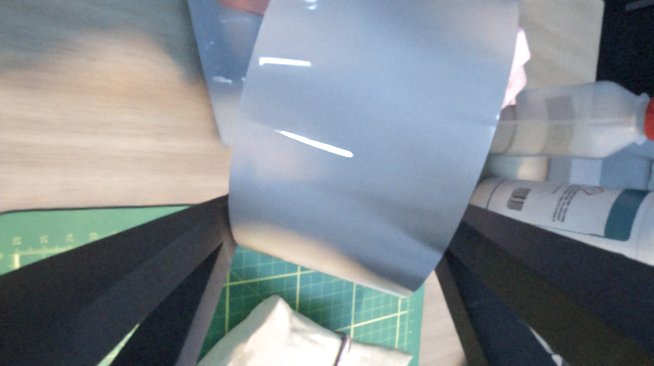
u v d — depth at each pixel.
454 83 0.065
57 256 0.059
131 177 0.187
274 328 0.176
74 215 0.174
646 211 0.232
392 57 0.066
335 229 0.077
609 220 0.245
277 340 0.177
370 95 0.066
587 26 0.431
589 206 0.258
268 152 0.071
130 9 0.179
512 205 0.303
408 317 0.310
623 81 1.394
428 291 0.324
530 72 0.376
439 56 0.066
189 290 0.082
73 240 0.175
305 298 0.251
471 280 0.082
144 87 0.186
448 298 0.086
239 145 0.072
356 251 0.080
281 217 0.079
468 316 0.076
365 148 0.068
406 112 0.066
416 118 0.066
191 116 0.200
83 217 0.176
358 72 0.067
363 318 0.282
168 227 0.073
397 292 0.091
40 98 0.164
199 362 0.199
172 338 0.074
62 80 0.168
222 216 0.090
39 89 0.164
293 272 0.244
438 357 0.342
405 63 0.066
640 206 0.236
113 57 0.178
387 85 0.066
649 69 1.328
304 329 0.190
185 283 0.083
